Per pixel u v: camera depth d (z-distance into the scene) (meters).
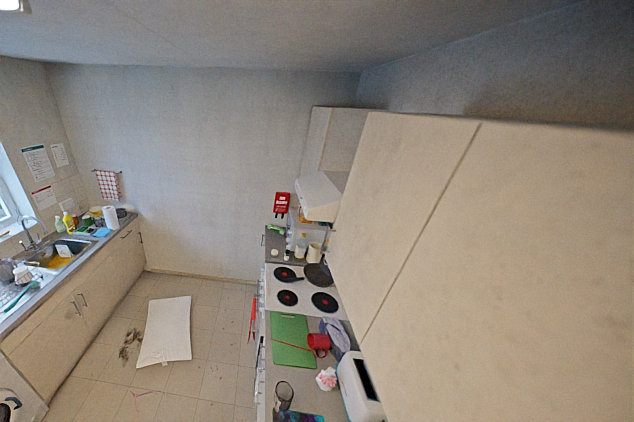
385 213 0.660
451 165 0.449
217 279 2.913
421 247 0.508
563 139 0.286
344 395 0.983
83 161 2.340
